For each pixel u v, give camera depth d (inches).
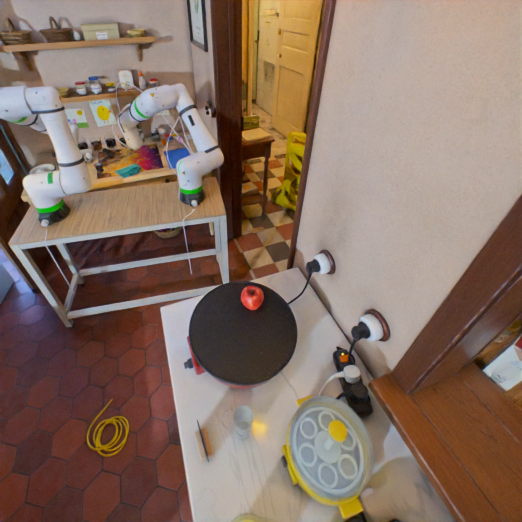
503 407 27.03
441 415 26.62
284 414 30.32
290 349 31.66
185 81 91.93
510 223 16.45
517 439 25.14
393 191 24.74
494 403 27.30
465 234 19.60
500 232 17.04
